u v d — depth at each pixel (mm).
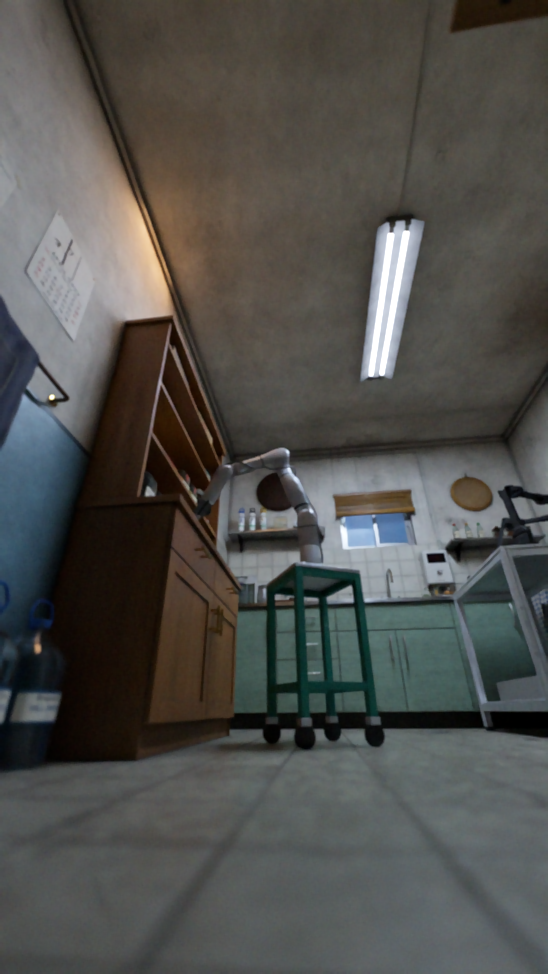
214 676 1726
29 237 1252
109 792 604
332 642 2800
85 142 1639
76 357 1472
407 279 2536
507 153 2013
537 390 3447
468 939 211
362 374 3235
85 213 1603
